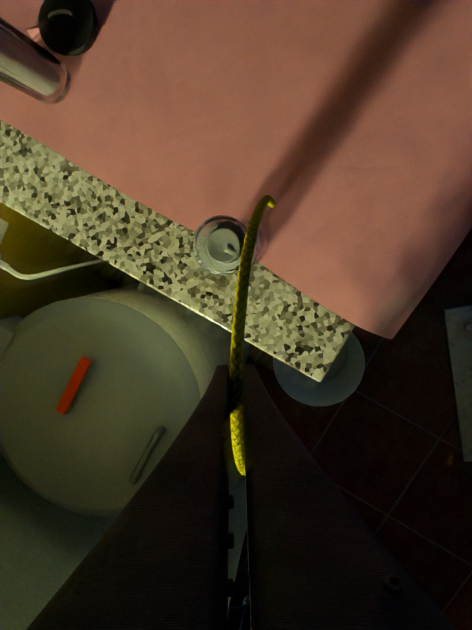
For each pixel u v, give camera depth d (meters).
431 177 0.354
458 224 0.387
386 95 0.353
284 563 0.074
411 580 0.072
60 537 0.828
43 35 0.376
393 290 0.378
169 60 0.374
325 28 0.353
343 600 0.067
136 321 0.695
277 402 1.320
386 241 0.364
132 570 0.073
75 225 0.406
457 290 1.205
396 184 0.358
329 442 1.311
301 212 0.374
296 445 0.105
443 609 1.325
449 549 1.298
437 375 1.241
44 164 0.403
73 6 0.369
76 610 0.067
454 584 1.309
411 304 0.418
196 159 0.381
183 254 0.394
